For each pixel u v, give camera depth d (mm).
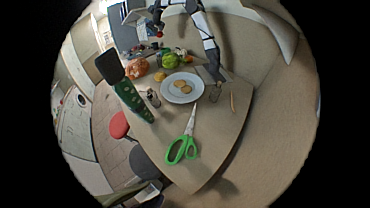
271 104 166
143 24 712
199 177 157
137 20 731
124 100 138
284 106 94
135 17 568
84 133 497
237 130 241
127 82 126
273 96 169
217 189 114
